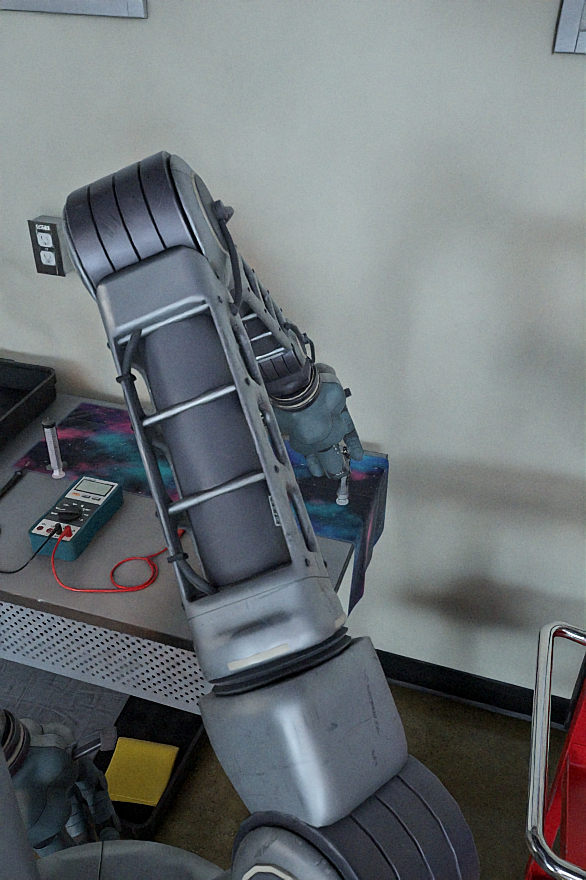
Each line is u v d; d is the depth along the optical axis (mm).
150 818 1652
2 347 1869
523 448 1571
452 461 1640
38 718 1922
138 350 587
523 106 1249
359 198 1408
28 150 1568
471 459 1623
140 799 1740
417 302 1477
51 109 1506
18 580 1295
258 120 1392
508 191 1322
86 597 1263
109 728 962
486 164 1311
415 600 1882
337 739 477
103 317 565
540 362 1464
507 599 1790
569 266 1356
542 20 1182
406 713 1970
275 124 1386
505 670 1910
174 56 1380
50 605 1252
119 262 566
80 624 1485
